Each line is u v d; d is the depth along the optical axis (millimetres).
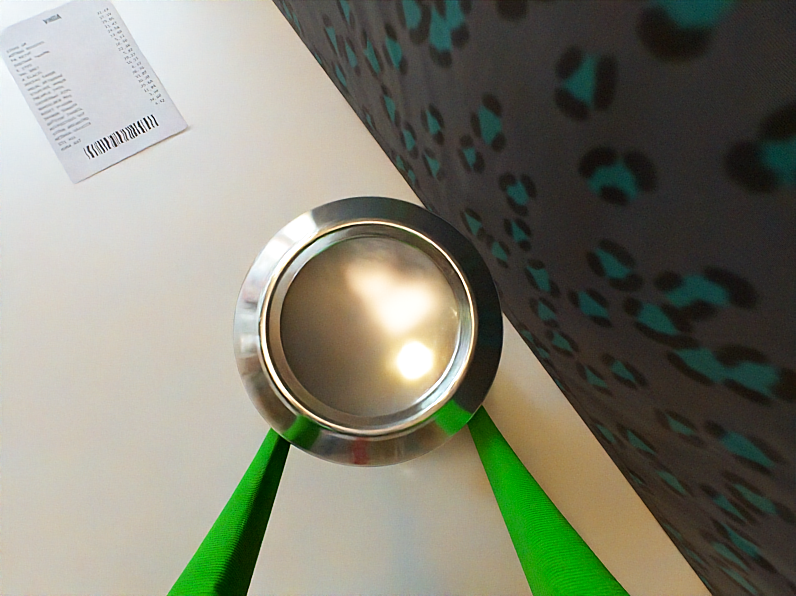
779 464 86
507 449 71
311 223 71
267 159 195
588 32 65
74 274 177
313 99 204
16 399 165
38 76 193
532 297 149
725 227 64
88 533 157
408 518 168
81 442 163
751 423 86
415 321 76
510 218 127
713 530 133
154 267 180
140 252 181
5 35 196
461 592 164
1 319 170
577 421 182
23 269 175
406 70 128
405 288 77
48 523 157
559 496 175
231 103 200
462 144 125
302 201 192
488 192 129
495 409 180
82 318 173
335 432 62
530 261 132
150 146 192
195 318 177
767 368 74
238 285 182
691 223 69
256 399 67
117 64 198
